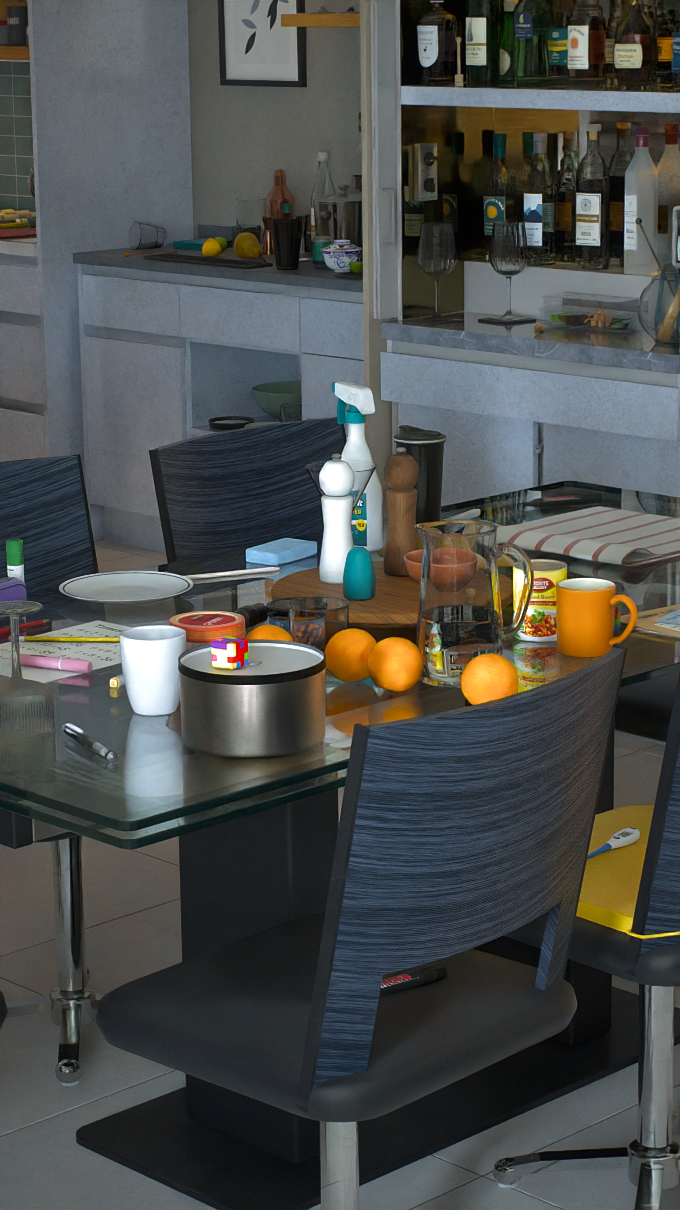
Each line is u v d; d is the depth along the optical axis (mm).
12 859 5189
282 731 3180
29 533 4417
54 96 7823
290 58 7827
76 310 8004
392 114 6192
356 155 7717
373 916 2907
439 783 2883
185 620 3509
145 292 7736
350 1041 2963
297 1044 3067
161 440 7798
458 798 2910
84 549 4456
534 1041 3174
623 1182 3762
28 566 4416
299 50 7780
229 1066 3046
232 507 4662
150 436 7831
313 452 4779
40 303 7922
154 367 7764
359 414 4304
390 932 2929
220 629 3465
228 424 7641
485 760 2915
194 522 4574
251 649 3310
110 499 8016
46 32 7766
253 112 7997
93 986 4526
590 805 3175
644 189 6018
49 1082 4132
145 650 3348
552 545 4279
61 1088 4109
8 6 8375
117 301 7834
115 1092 4094
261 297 7384
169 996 3217
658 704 4477
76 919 4266
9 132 8834
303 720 3195
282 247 7324
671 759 3250
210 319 7552
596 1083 4100
